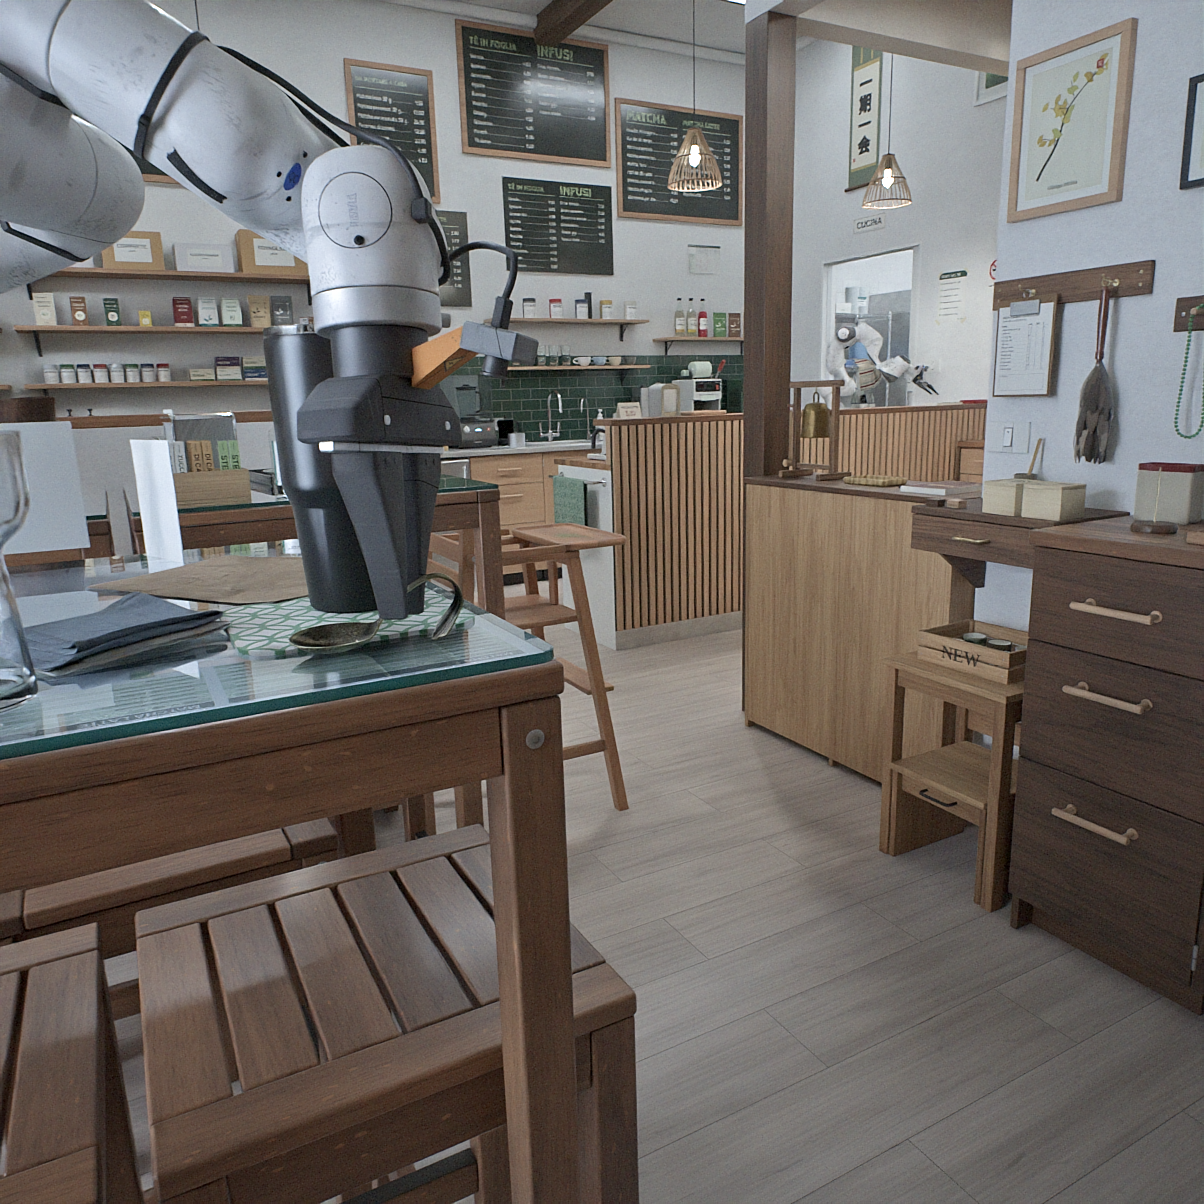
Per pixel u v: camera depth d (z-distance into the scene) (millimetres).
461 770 563
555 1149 650
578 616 2600
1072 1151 1466
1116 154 1975
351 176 521
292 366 625
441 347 544
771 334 3131
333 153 527
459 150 5898
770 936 2067
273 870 1012
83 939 841
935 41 3241
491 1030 704
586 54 6169
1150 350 1989
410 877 934
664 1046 1728
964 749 2412
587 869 2383
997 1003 1821
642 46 6325
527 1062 624
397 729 538
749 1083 1630
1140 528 1784
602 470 4290
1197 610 1604
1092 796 1831
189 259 5077
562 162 6219
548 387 6495
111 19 512
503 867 604
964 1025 1761
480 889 909
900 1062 1670
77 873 468
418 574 593
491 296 6175
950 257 5606
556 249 6321
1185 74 1855
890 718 2334
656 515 4363
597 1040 734
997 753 2053
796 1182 1423
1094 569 1764
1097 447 2056
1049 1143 1483
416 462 584
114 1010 1546
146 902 948
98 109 530
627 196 6502
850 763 2893
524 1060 624
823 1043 1724
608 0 5359
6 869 452
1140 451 2037
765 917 2142
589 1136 768
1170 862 1707
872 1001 1838
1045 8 2096
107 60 512
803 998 1853
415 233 537
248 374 5415
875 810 2668
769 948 2023
